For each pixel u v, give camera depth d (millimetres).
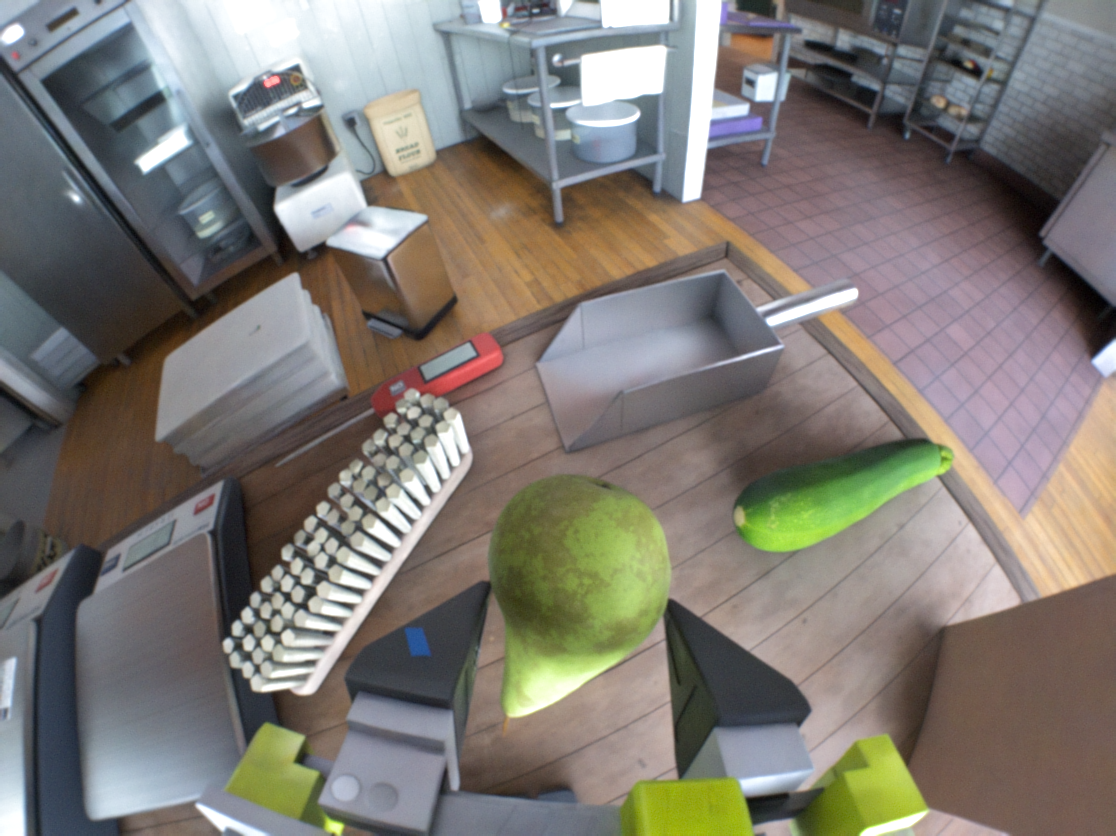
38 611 207
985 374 1320
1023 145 1921
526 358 364
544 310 391
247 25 1458
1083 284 1573
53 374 1728
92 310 1544
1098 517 932
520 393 346
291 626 213
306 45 1730
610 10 1192
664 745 211
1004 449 1148
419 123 2298
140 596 227
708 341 351
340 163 1915
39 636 192
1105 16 956
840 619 232
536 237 1943
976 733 139
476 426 334
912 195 2039
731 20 1439
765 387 326
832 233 1823
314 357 1250
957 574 229
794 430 304
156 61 987
